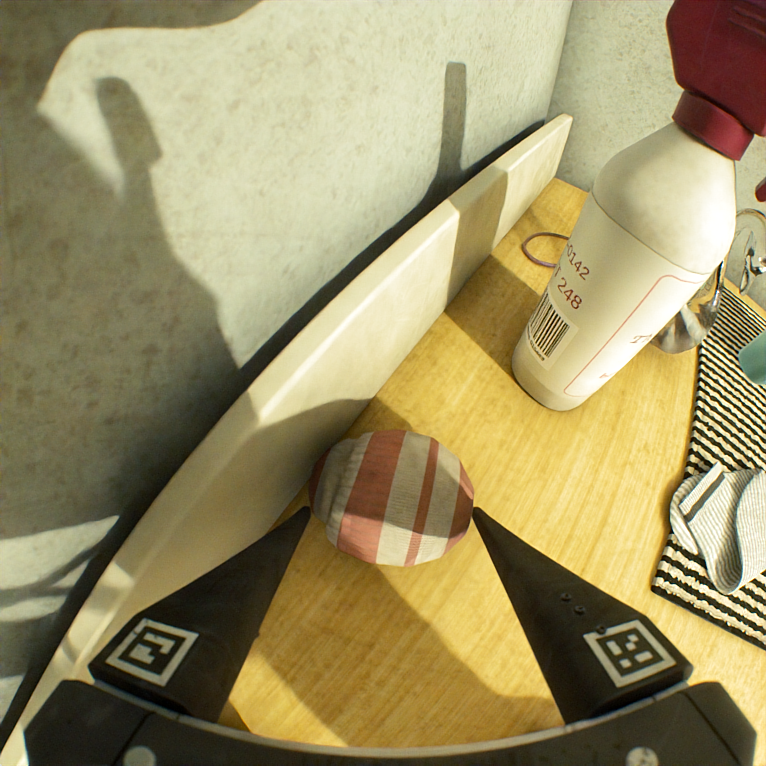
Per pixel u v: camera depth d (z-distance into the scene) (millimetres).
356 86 101
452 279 225
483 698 135
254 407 119
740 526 147
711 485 170
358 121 115
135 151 57
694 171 70
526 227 302
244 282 121
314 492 150
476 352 234
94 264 65
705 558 149
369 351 171
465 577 169
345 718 132
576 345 154
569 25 195
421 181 186
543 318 168
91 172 50
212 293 110
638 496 183
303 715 132
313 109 94
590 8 165
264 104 79
